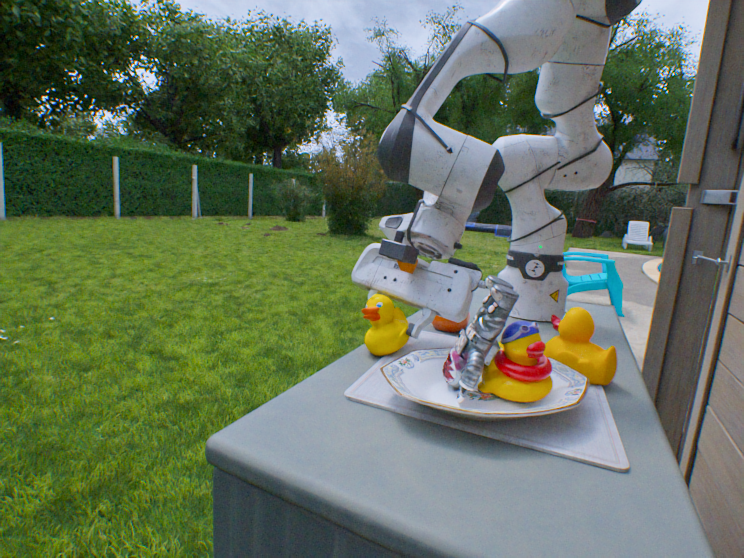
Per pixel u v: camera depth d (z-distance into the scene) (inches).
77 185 428.48
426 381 19.52
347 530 12.65
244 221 517.05
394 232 26.31
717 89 44.46
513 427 16.68
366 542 12.31
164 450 58.73
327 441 15.11
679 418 49.24
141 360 88.47
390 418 17.05
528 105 628.49
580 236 676.66
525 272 33.95
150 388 75.34
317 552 13.18
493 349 18.27
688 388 48.43
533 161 32.28
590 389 20.85
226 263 207.03
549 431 16.55
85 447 57.98
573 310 22.37
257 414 16.62
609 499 12.98
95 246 233.67
